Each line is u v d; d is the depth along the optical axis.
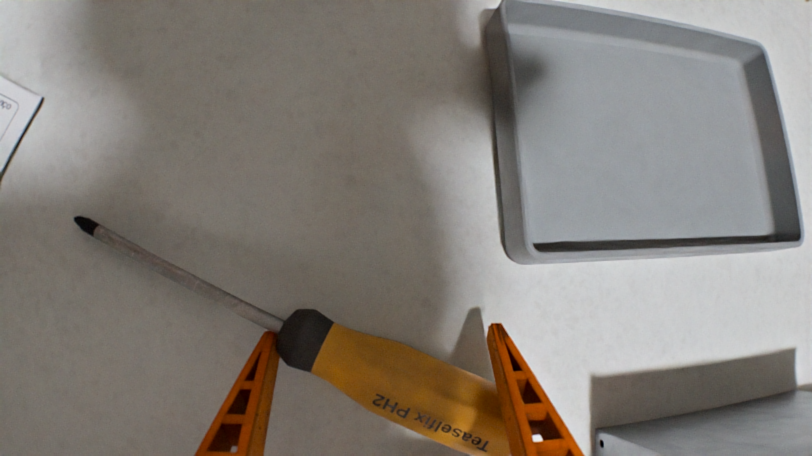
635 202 0.223
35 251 0.172
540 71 0.223
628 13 0.213
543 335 0.208
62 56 0.185
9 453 0.158
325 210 0.198
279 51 0.204
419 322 0.199
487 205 0.211
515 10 0.210
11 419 0.160
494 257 0.209
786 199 0.227
